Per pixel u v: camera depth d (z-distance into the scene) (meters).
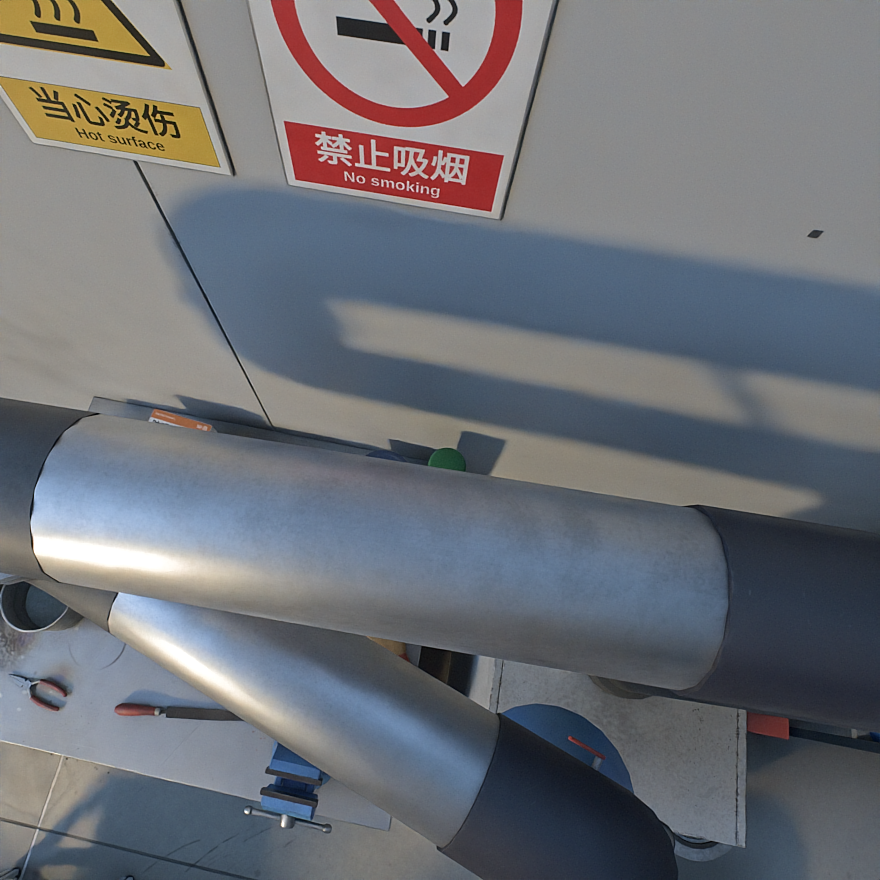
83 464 0.453
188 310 0.798
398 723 0.614
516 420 0.918
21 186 0.617
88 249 0.705
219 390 1.055
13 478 0.448
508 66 0.387
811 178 0.423
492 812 0.584
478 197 0.499
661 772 1.183
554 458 1.037
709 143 0.414
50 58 0.454
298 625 0.662
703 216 0.475
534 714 0.995
